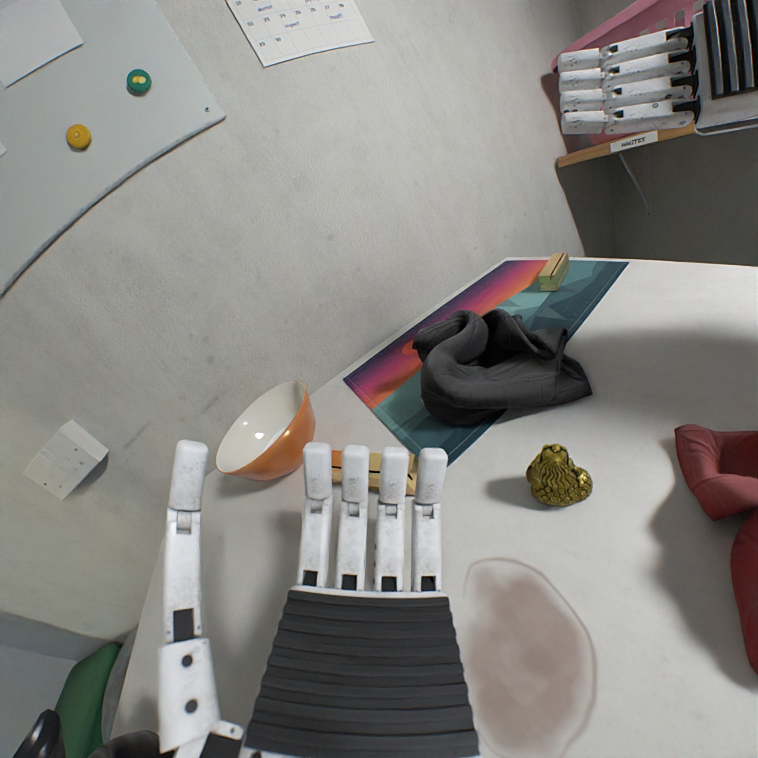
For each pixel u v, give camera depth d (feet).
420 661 0.208
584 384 0.556
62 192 0.569
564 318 0.841
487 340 0.767
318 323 1.358
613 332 0.668
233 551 0.746
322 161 1.030
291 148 0.946
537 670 0.243
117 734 0.295
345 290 1.352
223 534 0.839
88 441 0.932
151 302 0.945
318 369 1.454
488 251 1.642
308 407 0.905
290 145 0.938
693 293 0.562
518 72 1.151
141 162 0.679
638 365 0.537
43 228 0.578
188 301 1.028
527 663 0.257
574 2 0.995
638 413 0.456
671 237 1.803
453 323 0.807
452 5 0.817
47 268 0.654
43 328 0.717
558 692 0.207
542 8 0.960
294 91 0.822
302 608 0.263
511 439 0.617
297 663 0.194
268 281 1.168
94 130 0.536
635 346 0.582
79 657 1.289
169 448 1.210
